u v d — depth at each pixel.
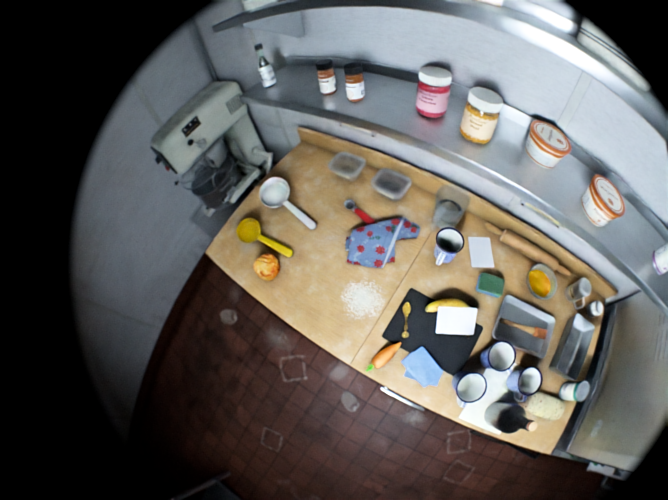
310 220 0.957
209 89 0.819
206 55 0.753
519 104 0.522
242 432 1.396
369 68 0.639
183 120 0.725
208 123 0.846
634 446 0.303
